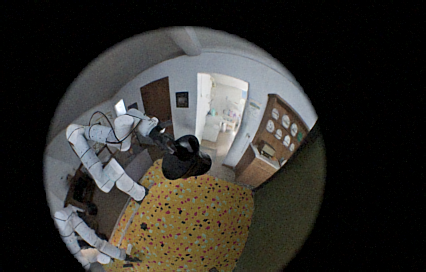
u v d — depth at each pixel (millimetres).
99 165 220
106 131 201
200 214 514
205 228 435
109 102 1012
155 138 328
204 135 2489
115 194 1326
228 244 302
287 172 159
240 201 536
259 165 859
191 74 498
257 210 389
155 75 542
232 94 1649
